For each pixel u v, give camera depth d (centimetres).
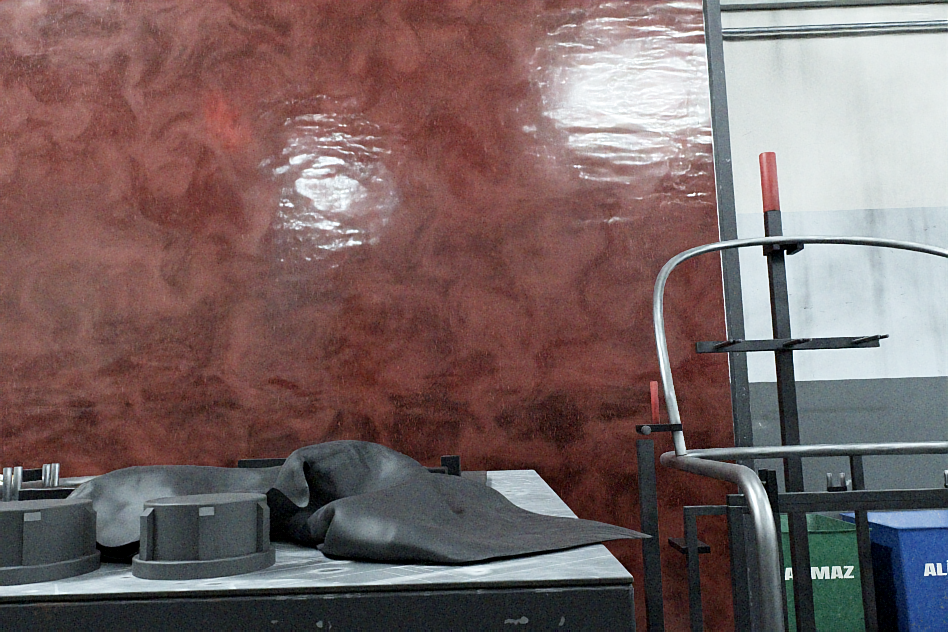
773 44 351.2
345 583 31.0
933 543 274.3
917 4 352.5
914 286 336.1
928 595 272.9
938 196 341.0
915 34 350.7
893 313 334.8
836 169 343.3
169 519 33.7
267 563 35.2
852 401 330.2
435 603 30.7
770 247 115.6
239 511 34.5
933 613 272.4
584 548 37.8
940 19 351.4
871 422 329.0
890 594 284.1
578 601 30.6
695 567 91.4
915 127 345.2
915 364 331.8
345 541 35.7
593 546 38.3
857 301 335.7
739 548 74.2
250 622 30.7
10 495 67.8
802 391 331.1
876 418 329.2
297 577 32.7
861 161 343.6
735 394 142.0
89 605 30.9
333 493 44.6
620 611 30.5
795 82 348.7
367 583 30.9
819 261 338.2
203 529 33.3
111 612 30.8
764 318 335.3
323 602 30.8
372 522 35.7
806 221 340.5
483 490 51.3
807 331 334.3
